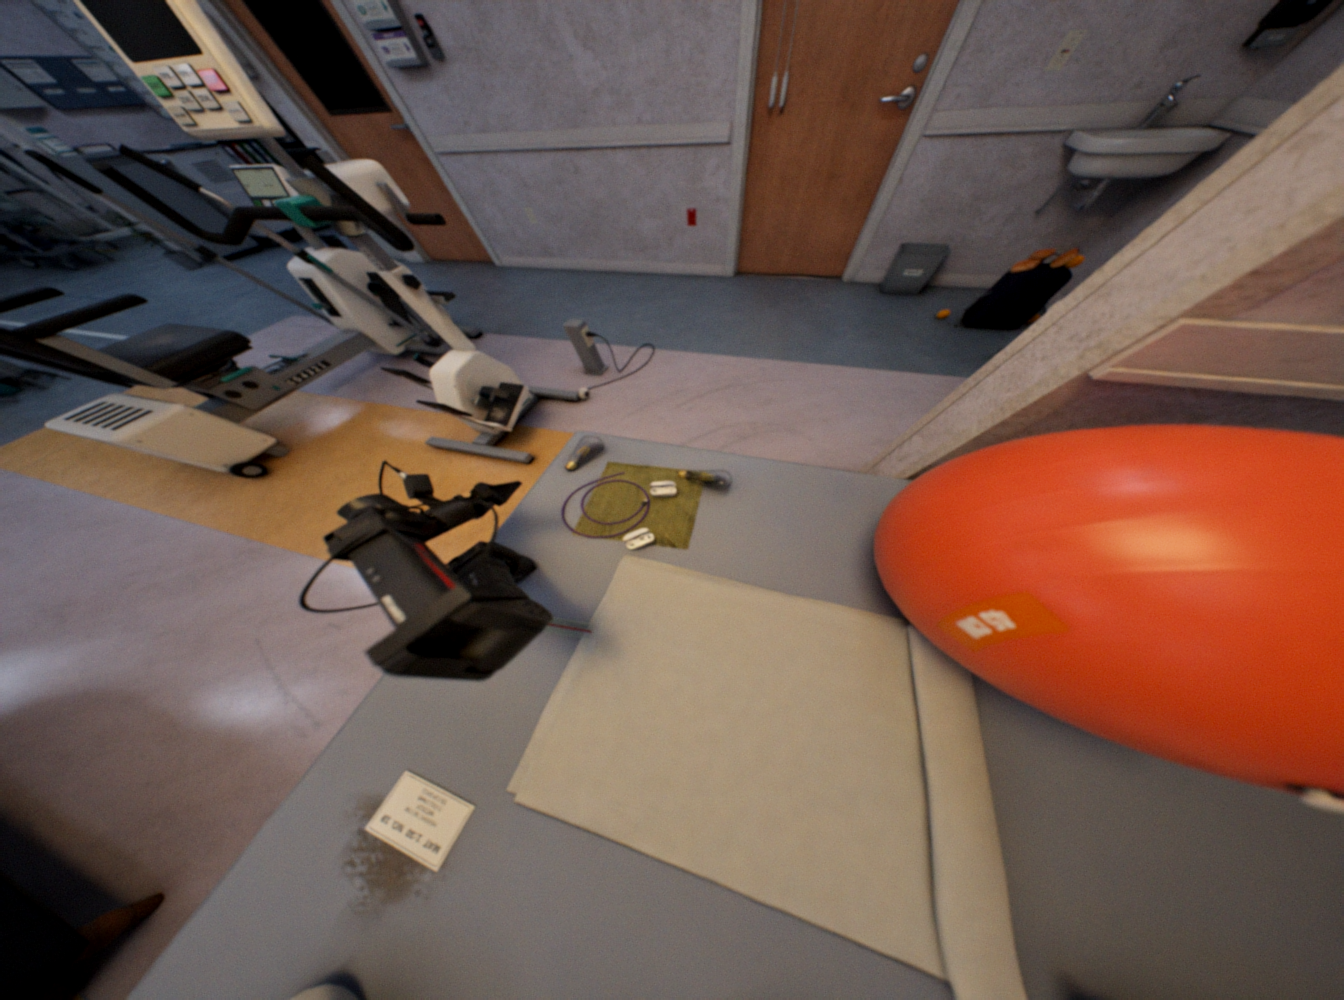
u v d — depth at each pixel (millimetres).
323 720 865
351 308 1663
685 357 1876
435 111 2002
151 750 843
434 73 1838
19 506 1405
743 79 1594
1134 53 1303
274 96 2121
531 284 2675
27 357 1005
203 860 715
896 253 2111
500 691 485
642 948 336
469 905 359
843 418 1492
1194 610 195
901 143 1702
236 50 1923
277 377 1511
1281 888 339
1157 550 210
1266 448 223
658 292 2453
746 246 2392
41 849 738
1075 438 306
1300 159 271
